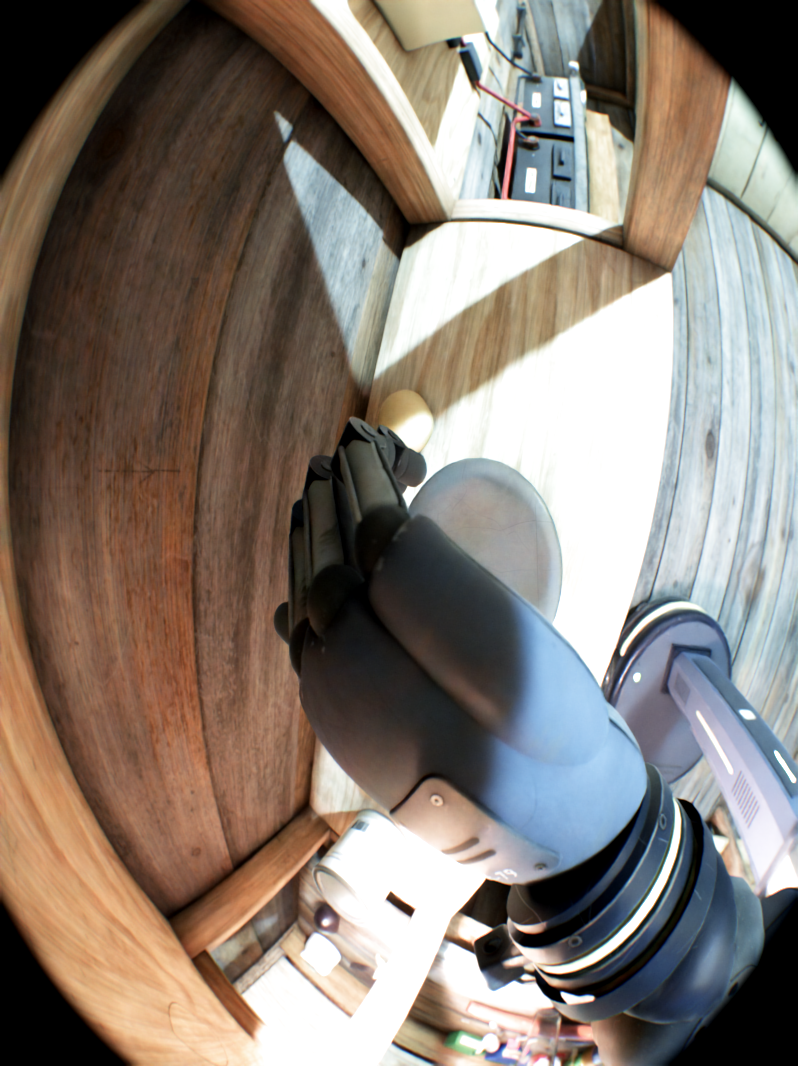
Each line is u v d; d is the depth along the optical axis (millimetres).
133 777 150
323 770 434
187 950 137
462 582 51
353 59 85
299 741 411
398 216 285
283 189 159
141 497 145
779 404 316
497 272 250
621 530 212
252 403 216
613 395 206
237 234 143
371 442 81
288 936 524
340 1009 377
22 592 61
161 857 171
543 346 237
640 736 591
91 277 66
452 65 190
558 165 320
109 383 103
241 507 235
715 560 604
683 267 526
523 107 322
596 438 219
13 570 51
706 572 630
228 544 231
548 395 240
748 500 492
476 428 279
